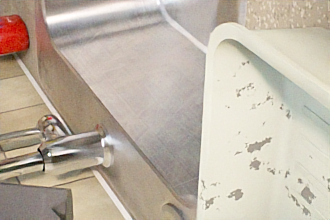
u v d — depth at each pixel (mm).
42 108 1075
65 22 1025
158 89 894
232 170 499
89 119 920
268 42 411
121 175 856
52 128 882
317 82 358
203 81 907
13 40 1105
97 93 890
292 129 491
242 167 501
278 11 497
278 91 480
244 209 522
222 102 467
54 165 839
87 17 1035
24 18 1125
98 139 862
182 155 779
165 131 818
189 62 949
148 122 834
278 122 493
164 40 1002
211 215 512
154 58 960
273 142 500
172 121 835
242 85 466
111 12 1047
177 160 772
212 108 466
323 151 464
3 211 86
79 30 1025
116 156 857
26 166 833
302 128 480
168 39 1005
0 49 1103
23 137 892
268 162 508
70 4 1026
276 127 495
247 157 498
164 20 1054
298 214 506
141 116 845
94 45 996
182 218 712
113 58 964
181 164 766
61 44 1002
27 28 1120
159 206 768
